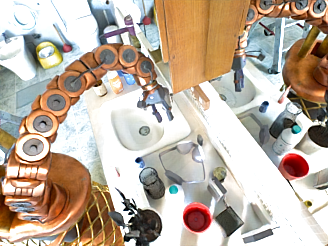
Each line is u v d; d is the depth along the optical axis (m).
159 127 1.159
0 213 0.787
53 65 2.771
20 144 0.531
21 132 0.544
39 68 2.806
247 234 0.689
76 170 0.924
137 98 1.206
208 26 0.579
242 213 0.804
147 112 1.239
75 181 0.894
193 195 0.863
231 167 0.857
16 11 2.425
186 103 1.116
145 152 0.977
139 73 0.682
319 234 0.498
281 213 0.642
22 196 0.609
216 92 0.749
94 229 1.415
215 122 0.877
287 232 0.652
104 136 1.070
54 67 2.782
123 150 0.994
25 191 0.586
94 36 2.441
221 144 0.906
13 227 0.806
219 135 0.894
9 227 0.835
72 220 0.834
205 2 0.515
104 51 0.605
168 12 0.495
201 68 0.707
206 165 0.931
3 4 2.317
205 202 0.842
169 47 0.581
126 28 1.240
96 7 2.782
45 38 2.810
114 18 2.906
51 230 0.793
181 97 1.163
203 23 0.563
